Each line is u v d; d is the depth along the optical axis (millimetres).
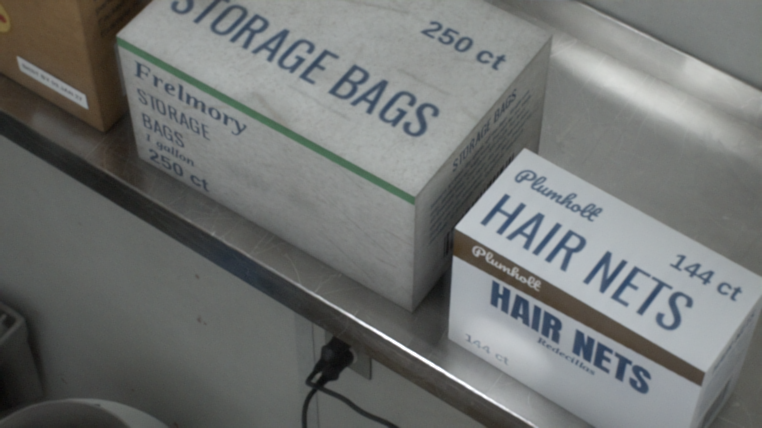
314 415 2230
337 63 1163
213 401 2423
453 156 1119
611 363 1076
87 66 1245
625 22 1329
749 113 1305
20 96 1330
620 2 1316
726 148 1298
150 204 1274
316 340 2074
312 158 1135
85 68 1249
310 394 1991
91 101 1280
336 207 1162
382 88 1149
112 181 1287
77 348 2618
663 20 1301
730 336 1032
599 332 1059
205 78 1155
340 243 1194
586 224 1084
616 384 1090
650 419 1093
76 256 2360
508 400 1159
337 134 1124
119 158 1291
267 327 2135
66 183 2207
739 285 1055
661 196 1269
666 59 1320
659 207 1263
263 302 2091
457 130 1126
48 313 2588
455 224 1193
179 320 2293
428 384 1199
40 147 1325
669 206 1263
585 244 1074
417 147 1117
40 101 1326
